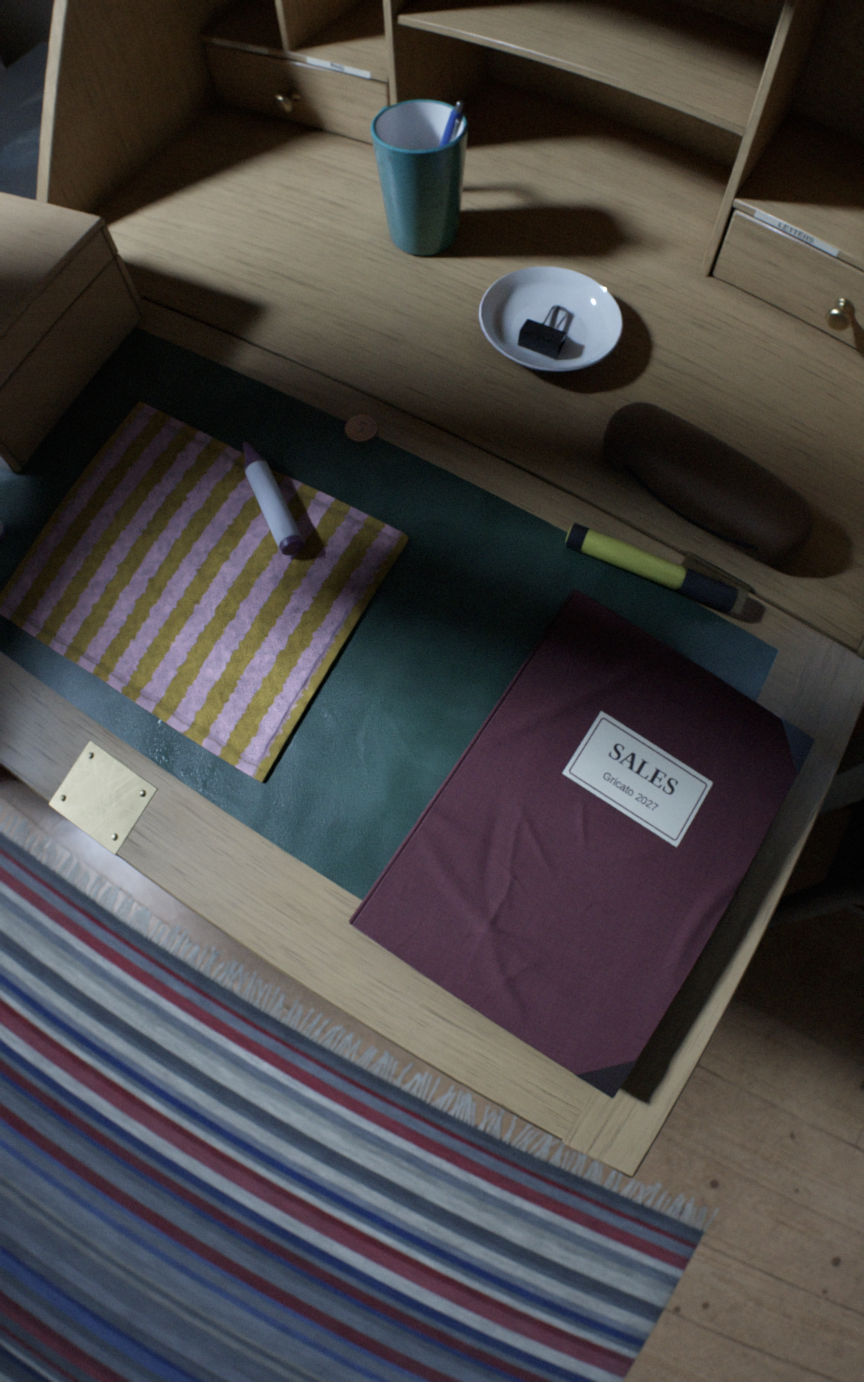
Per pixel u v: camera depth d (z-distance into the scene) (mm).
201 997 1135
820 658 505
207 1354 961
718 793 460
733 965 448
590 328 582
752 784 461
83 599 524
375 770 488
